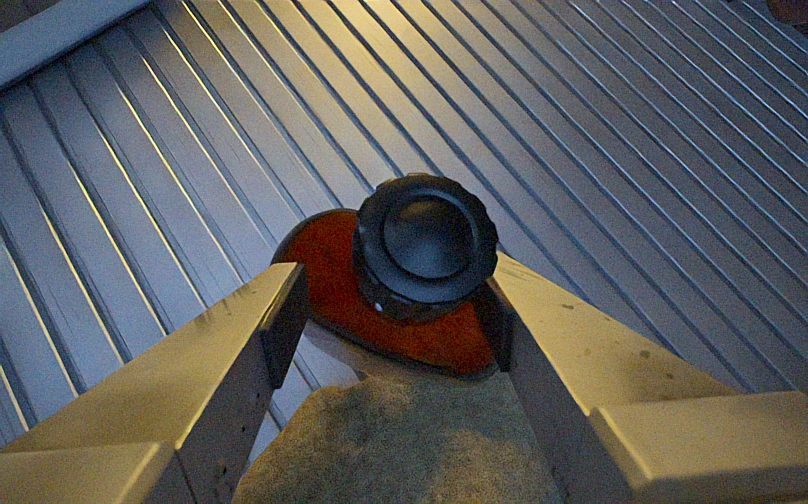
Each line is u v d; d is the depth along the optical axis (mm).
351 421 306
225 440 55
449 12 525
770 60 571
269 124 429
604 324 65
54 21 403
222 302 78
